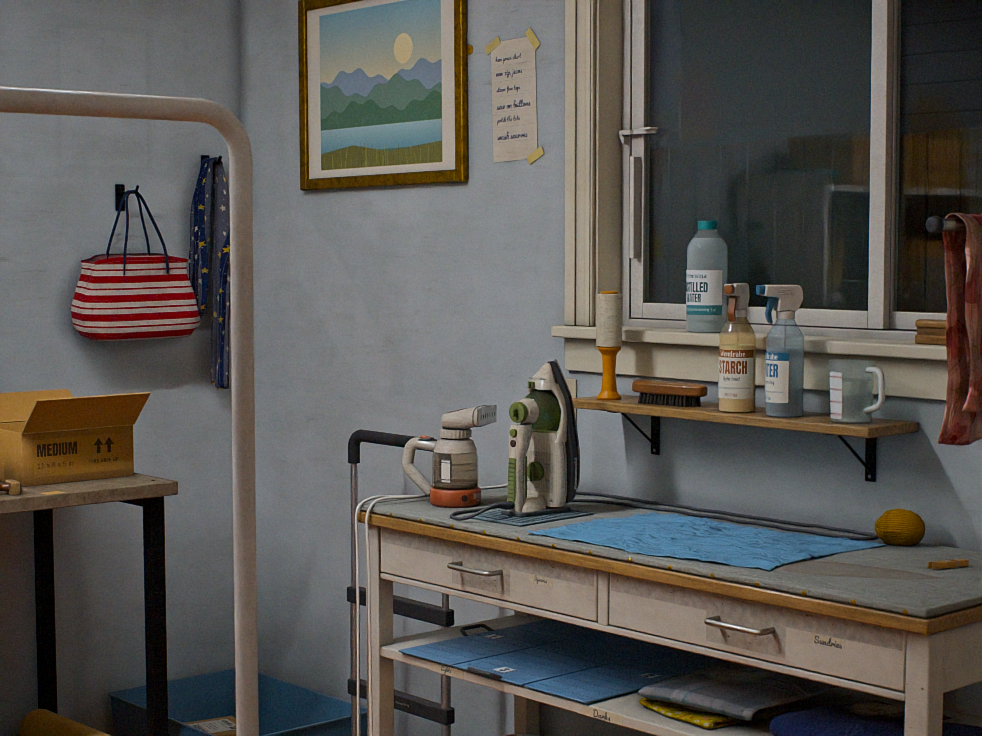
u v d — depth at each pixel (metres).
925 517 2.962
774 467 3.207
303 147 4.240
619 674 3.125
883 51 3.066
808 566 2.722
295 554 4.388
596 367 3.526
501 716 3.822
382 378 4.081
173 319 4.221
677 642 2.781
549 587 3.000
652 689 2.890
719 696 2.819
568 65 3.536
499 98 3.722
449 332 3.889
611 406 3.309
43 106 1.699
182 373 4.405
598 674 3.125
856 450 3.065
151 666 3.713
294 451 4.368
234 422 1.884
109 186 4.234
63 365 4.178
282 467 4.412
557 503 3.216
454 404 3.889
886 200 3.084
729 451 3.288
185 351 4.407
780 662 2.622
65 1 4.125
